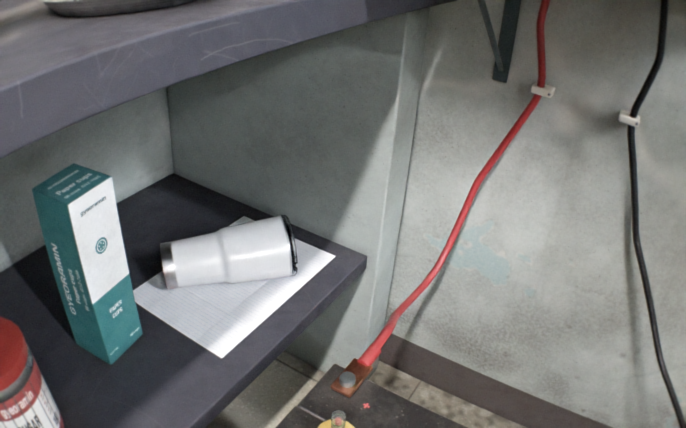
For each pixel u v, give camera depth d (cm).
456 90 82.9
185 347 72.2
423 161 92.0
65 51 27.6
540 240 86.1
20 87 23.8
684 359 78.6
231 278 80.7
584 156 75.9
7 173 76.9
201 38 34.6
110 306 64.9
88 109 28.6
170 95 104.1
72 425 57.9
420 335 110.2
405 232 100.8
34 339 69.1
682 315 76.1
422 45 78.4
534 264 88.6
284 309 80.8
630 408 89.0
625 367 86.4
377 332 108.2
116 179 100.6
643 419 88.2
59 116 26.9
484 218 90.3
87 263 58.9
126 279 66.9
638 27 62.9
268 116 92.4
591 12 65.9
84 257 58.2
